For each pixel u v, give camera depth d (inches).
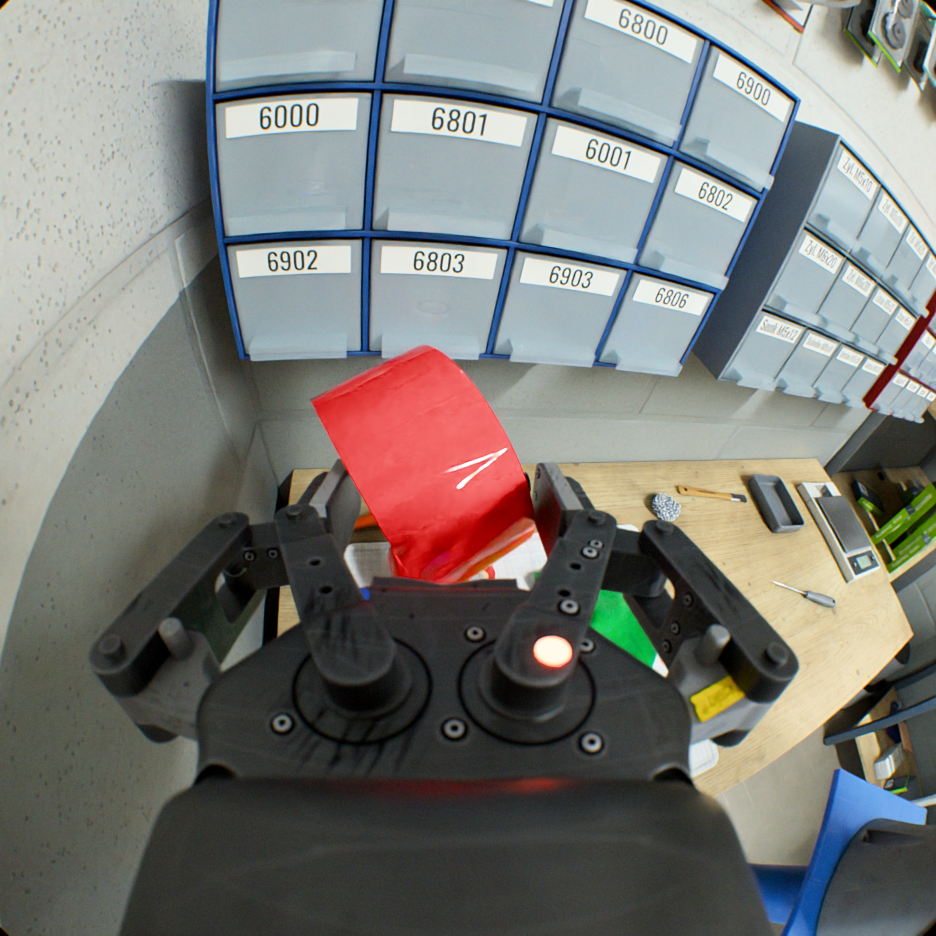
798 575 20.24
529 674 1.98
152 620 2.34
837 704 14.25
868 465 35.51
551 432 21.29
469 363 16.97
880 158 8.66
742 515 22.97
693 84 5.03
